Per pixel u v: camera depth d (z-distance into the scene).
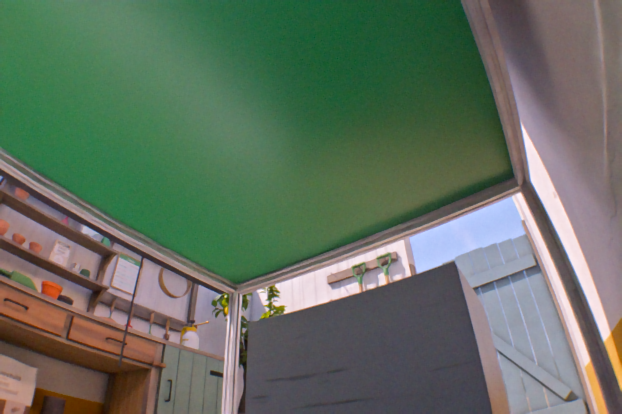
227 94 0.609
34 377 1.475
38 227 2.024
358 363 0.453
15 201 1.799
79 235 2.099
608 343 0.884
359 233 0.975
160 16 0.484
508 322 2.013
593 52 0.381
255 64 0.564
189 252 1.039
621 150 0.424
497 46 0.497
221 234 0.962
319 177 0.790
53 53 0.508
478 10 0.458
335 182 0.804
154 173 0.762
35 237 1.981
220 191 0.818
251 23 0.505
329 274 3.123
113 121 0.639
